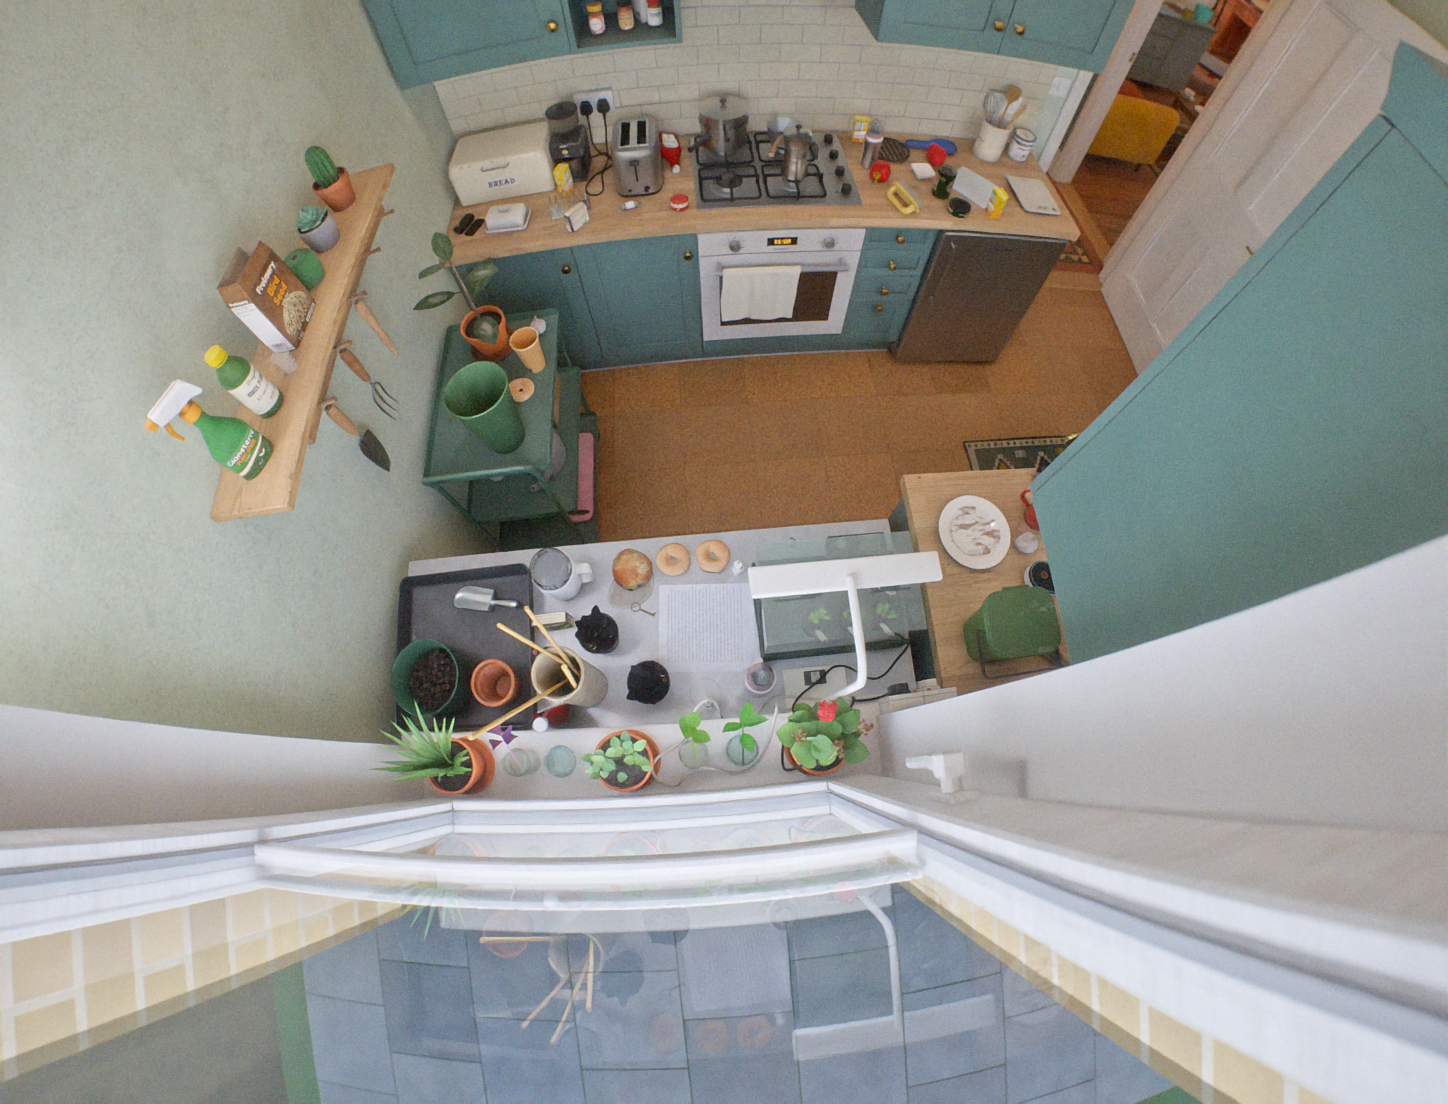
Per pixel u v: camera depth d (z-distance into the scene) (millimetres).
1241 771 266
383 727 1305
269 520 957
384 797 970
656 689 1247
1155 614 593
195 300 732
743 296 2041
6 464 419
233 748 614
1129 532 634
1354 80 1047
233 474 817
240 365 745
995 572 1376
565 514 1864
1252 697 261
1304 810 216
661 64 1648
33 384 450
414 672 1287
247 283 742
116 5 433
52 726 357
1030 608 1161
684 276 2045
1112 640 682
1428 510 256
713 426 2534
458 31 1208
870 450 2493
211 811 552
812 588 906
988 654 1195
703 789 1134
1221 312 433
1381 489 294
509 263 1865
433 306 1439
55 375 482
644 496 2430
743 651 1372
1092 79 2514
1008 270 2008
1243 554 451
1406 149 211
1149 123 2815
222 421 713
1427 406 246
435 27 1179
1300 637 227
